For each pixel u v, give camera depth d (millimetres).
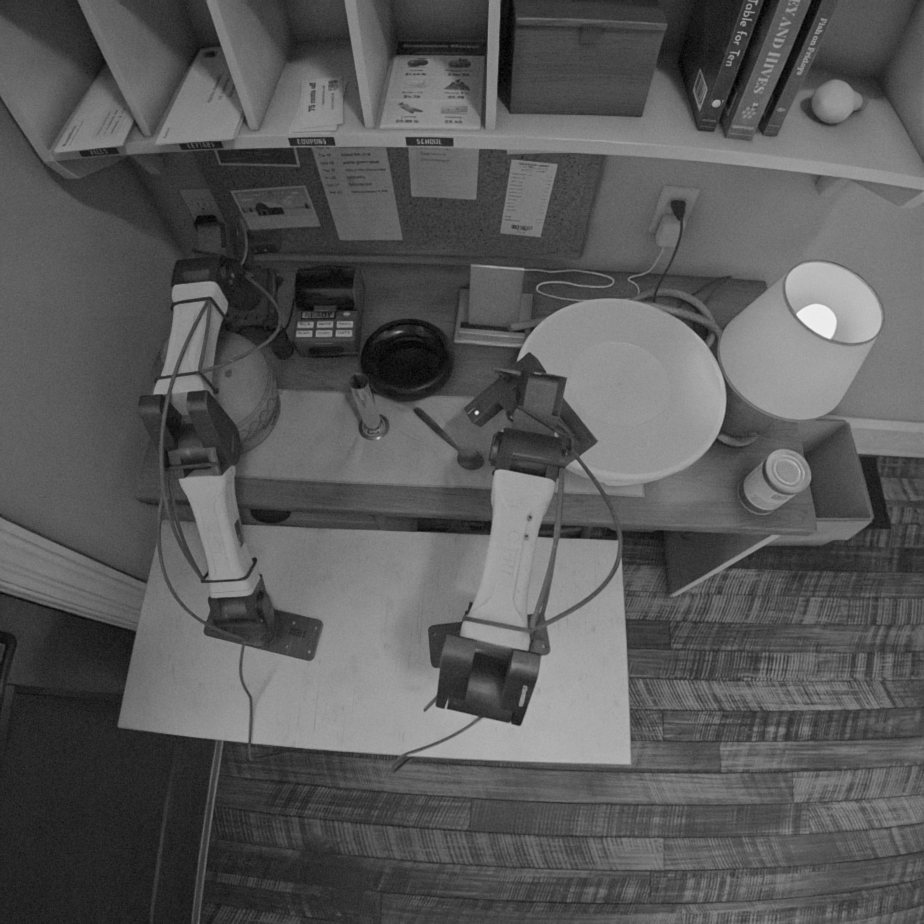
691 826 1426
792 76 600
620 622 958
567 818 1444
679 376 910
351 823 1445
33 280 781
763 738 1509
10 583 754
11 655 698
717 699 1556
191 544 1022
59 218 820
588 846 1415
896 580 1676
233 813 1453
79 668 931
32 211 761
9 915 705
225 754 1514
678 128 681
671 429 872
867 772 1459
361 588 986
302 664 937
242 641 882
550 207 1038
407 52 748
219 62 745
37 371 807
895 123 702
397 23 750
